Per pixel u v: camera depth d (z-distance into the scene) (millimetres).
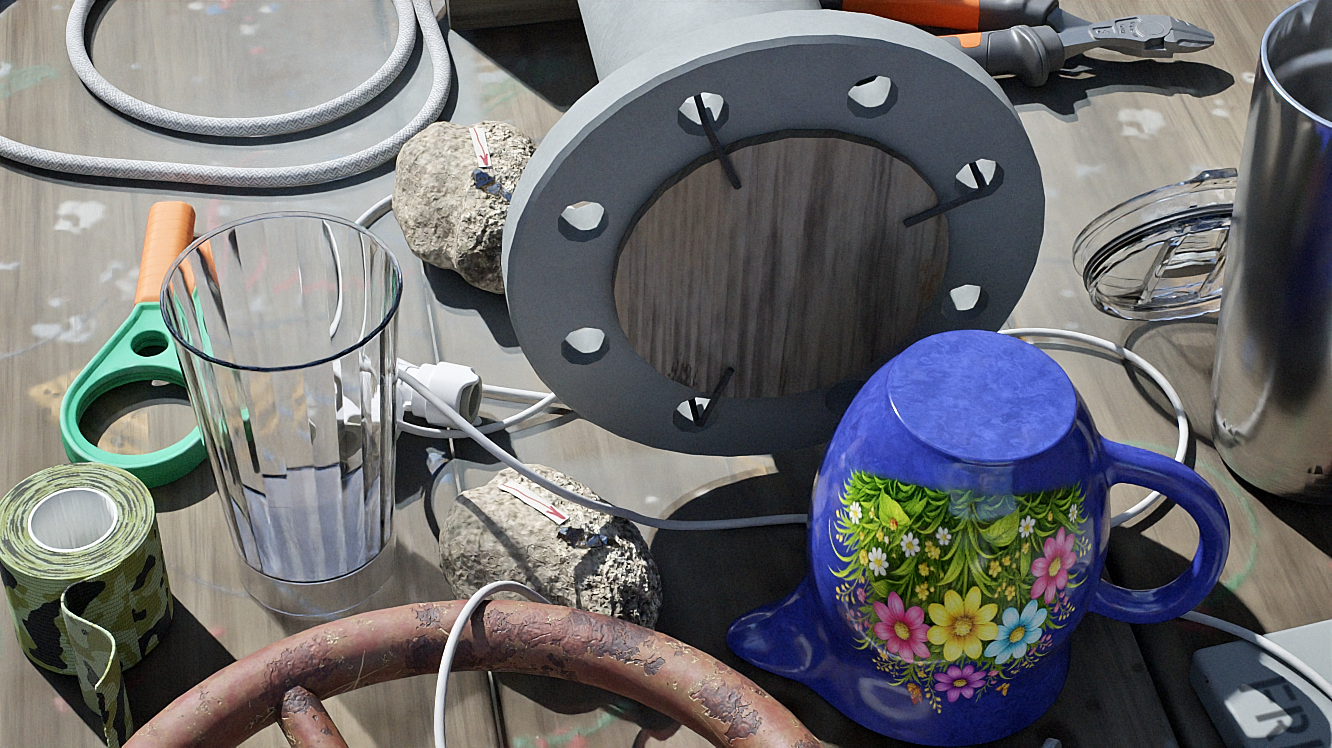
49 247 1070
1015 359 839
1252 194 890
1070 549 825
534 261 877
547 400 993
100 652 861
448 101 1139
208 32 1178
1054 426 817
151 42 1173
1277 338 910
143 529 883
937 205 885
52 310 1042
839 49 838
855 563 836
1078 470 819
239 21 1184
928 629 833
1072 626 854
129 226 1080
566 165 852
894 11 1168
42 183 1100
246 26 1182
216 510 961
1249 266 906
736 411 943
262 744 882
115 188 1098
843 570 842
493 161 1042
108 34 1177
